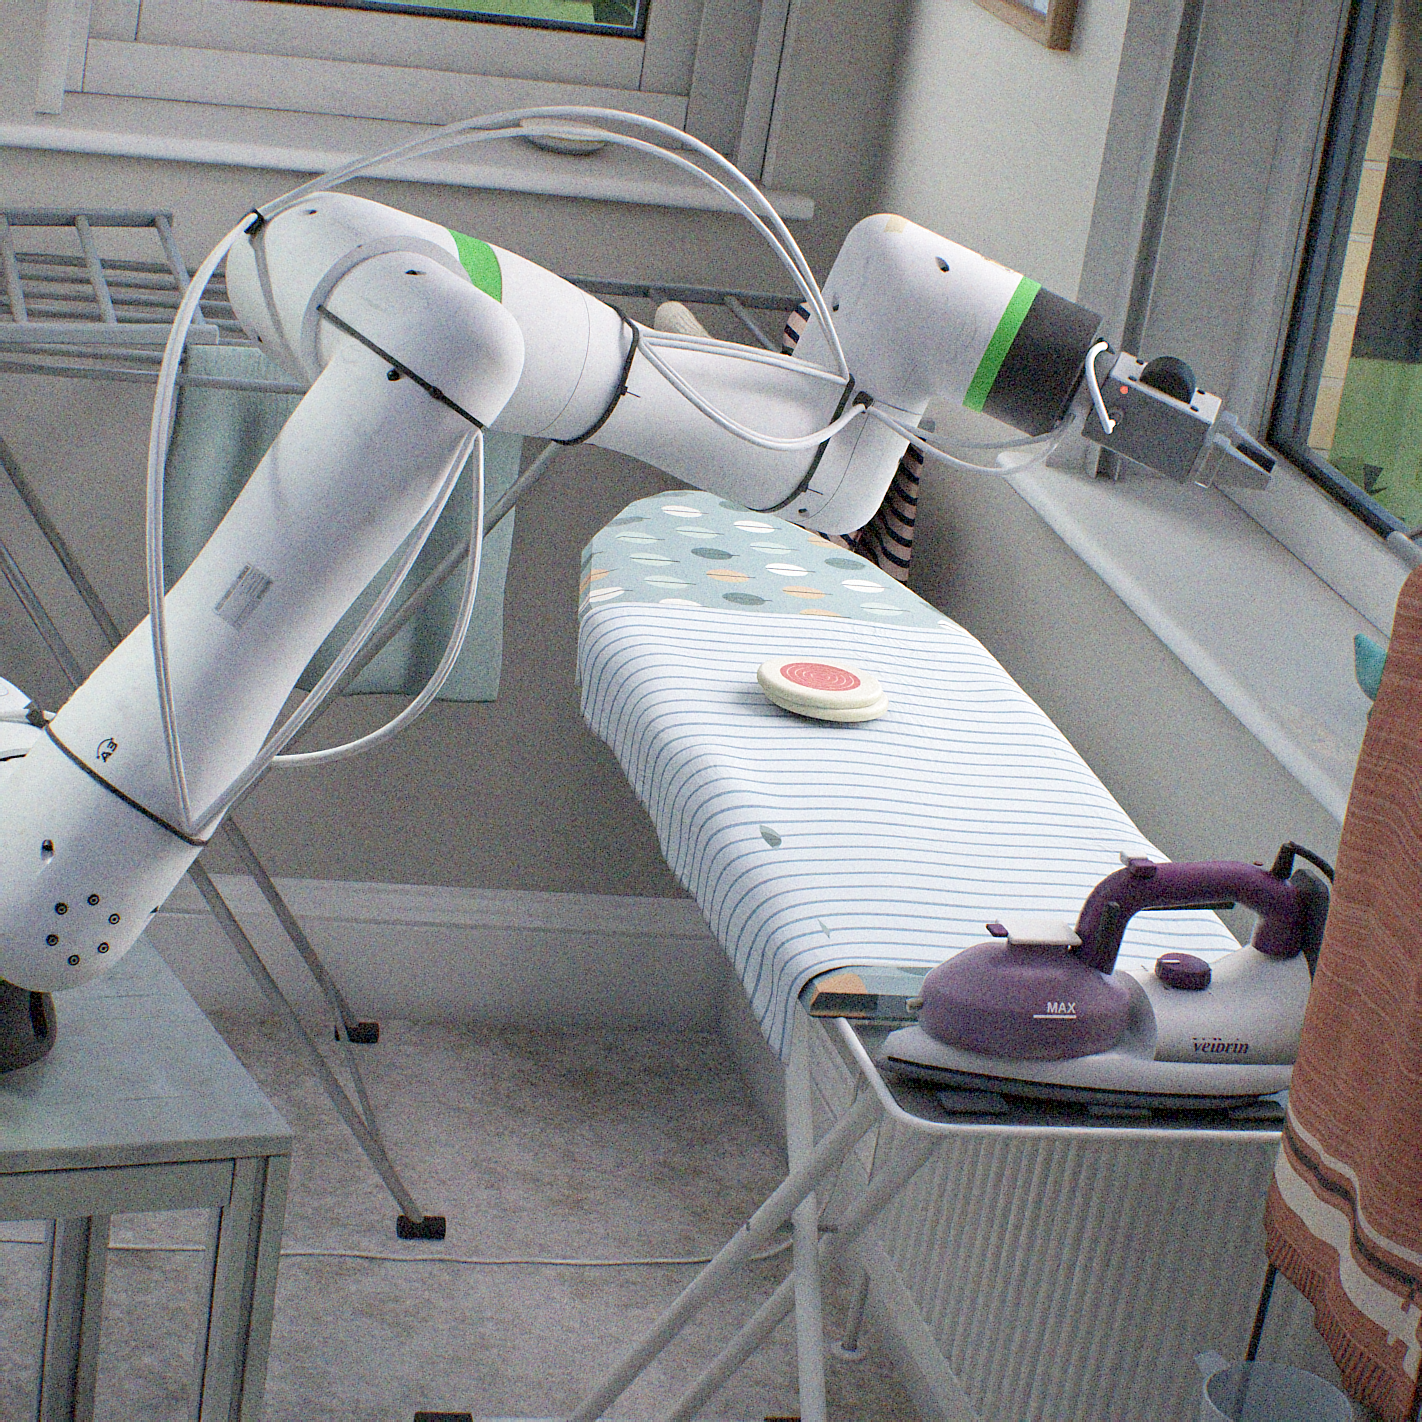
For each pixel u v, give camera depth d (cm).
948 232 393.0
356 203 238.9
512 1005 445.1
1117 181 351.4
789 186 417.7
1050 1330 317.9
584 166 413.8
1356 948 218.7
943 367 260.9
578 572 428.8
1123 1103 239.6
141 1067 249.1
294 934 427.1
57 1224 278.4
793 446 253.6
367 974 439.2
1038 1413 319.9
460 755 433.7
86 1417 284.7
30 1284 367.8
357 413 223.5
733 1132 427.5
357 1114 384.4
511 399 247.1
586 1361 371.9
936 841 273.7
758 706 295.9
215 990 435.3
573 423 251.5
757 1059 435.8
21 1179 235.7
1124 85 348.0
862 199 420.3
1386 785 215.9
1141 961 257.6
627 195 410.0
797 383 261.3
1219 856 313.3
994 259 378.3
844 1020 247.2
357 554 225.3
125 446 410.7
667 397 254.2
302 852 433.5
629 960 446.5
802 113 414.9
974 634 377.3
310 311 230.9
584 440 253.4
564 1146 417.3
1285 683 306.9
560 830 440.2
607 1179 411.2
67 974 225.3
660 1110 430.0
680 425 255.5
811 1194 303.9
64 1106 241.7
